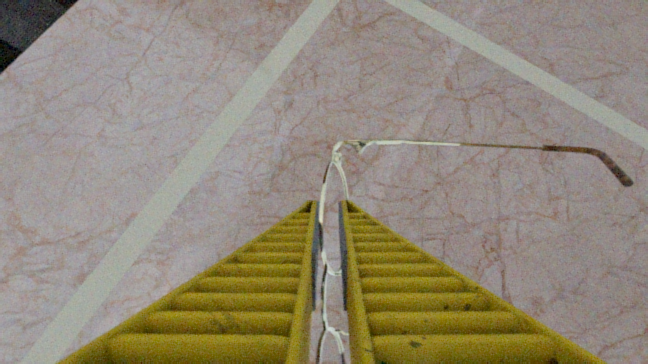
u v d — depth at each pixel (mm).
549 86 476
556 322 389
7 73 418
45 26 1418
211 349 70
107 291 360
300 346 70
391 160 427
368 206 409
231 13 467
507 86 471
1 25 1403
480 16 500
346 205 163
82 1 454
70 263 365
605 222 428
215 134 418
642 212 436
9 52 1373
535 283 400
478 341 69
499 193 427
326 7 482
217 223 389
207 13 464
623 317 397
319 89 446
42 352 340
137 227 381
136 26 450
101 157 399
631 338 391
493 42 489
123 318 355
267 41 459
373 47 470
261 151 417
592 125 465
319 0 484
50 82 419
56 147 398
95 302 357
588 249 416
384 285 94
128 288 363
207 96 431
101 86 423
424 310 86
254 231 390
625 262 416
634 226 430
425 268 101
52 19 1429
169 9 461
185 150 409
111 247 373
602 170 448
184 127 417
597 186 441
